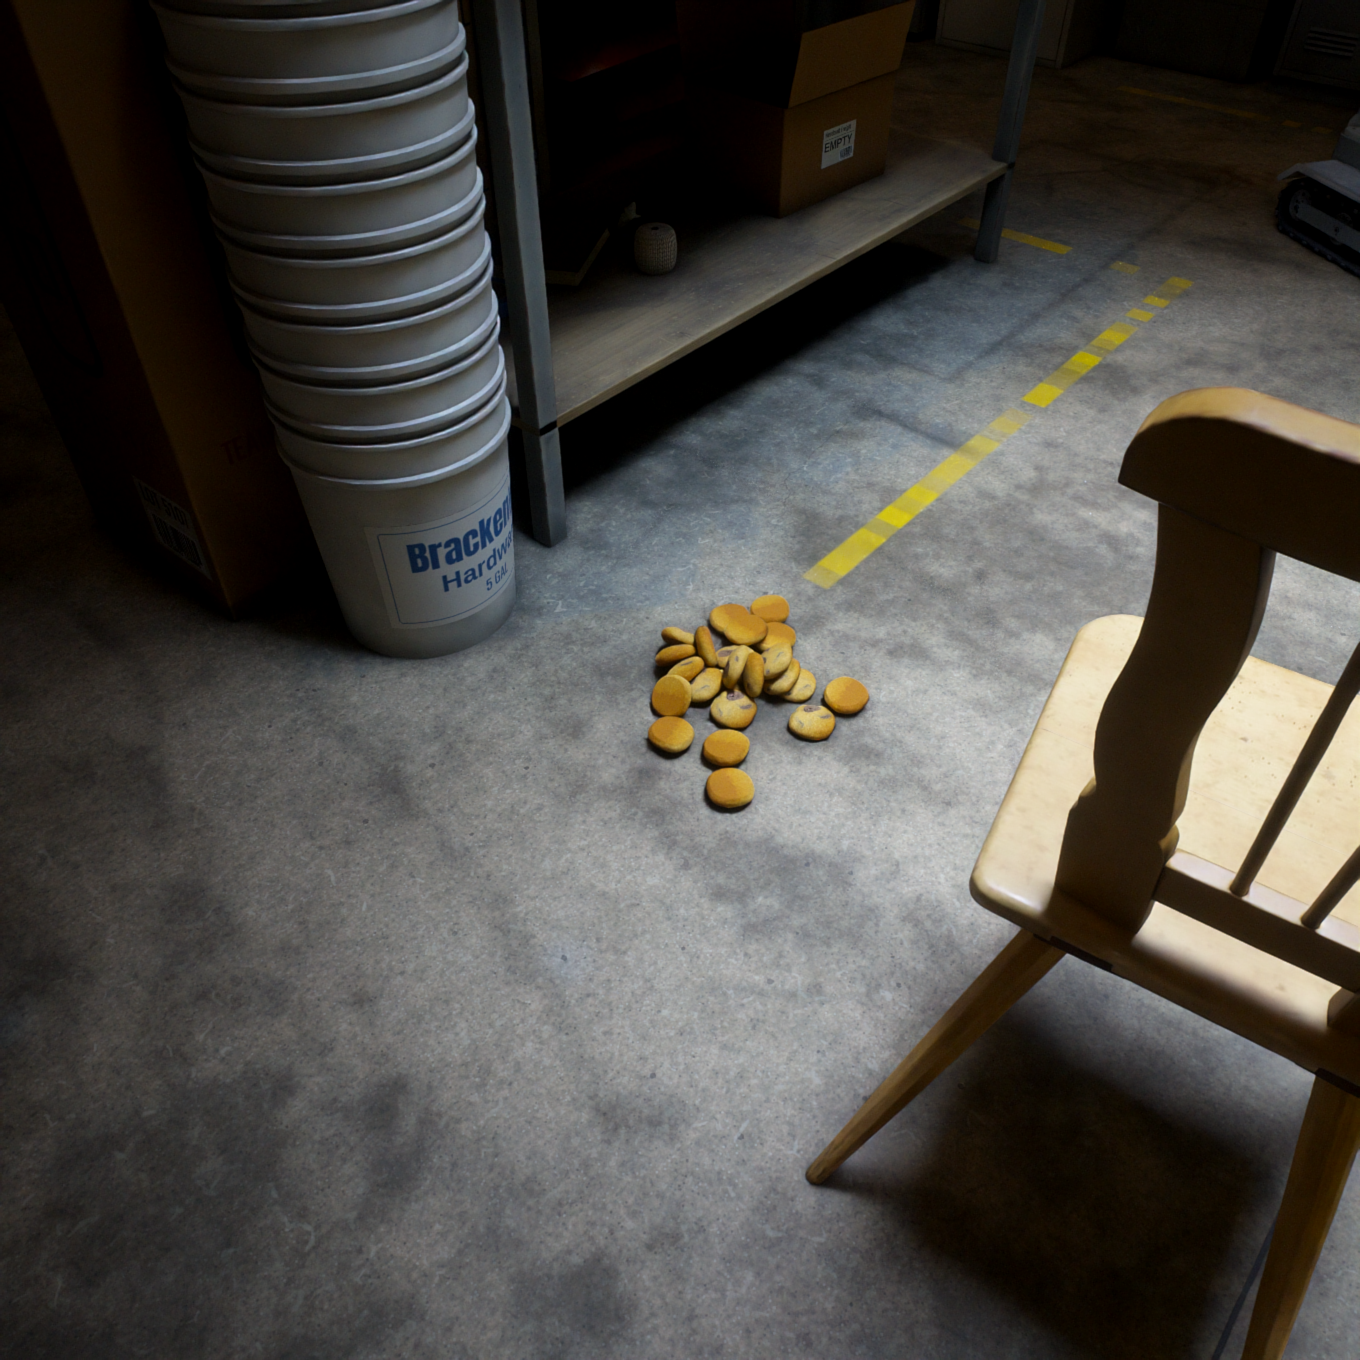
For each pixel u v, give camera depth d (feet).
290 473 5.312
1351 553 1.516
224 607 5.448
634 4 7.816
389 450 4.429
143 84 4.053
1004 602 5.585
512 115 4.468
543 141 7.495
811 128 7.032
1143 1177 3.545
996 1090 3.752
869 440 6.666
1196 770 2.801
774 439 6.674
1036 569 5.775
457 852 4.468
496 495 4.958
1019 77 7.586
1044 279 8.252
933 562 5.818
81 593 5.639
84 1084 3.769
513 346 5.201
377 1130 3.655
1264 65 11.834
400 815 4.605
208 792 4.694
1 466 6.469
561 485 5.739
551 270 6.456
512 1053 3.849
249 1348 3.198
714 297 6.419
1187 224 8.982
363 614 5.153
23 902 4.297
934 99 11.247
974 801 4.657
